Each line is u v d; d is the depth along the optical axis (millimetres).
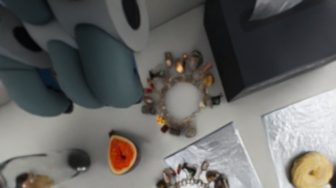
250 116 181
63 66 61
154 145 185
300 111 181
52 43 58
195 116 176
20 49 61
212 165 189
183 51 171
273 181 192
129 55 51
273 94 178
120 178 190
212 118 181
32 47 64
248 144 186
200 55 156
